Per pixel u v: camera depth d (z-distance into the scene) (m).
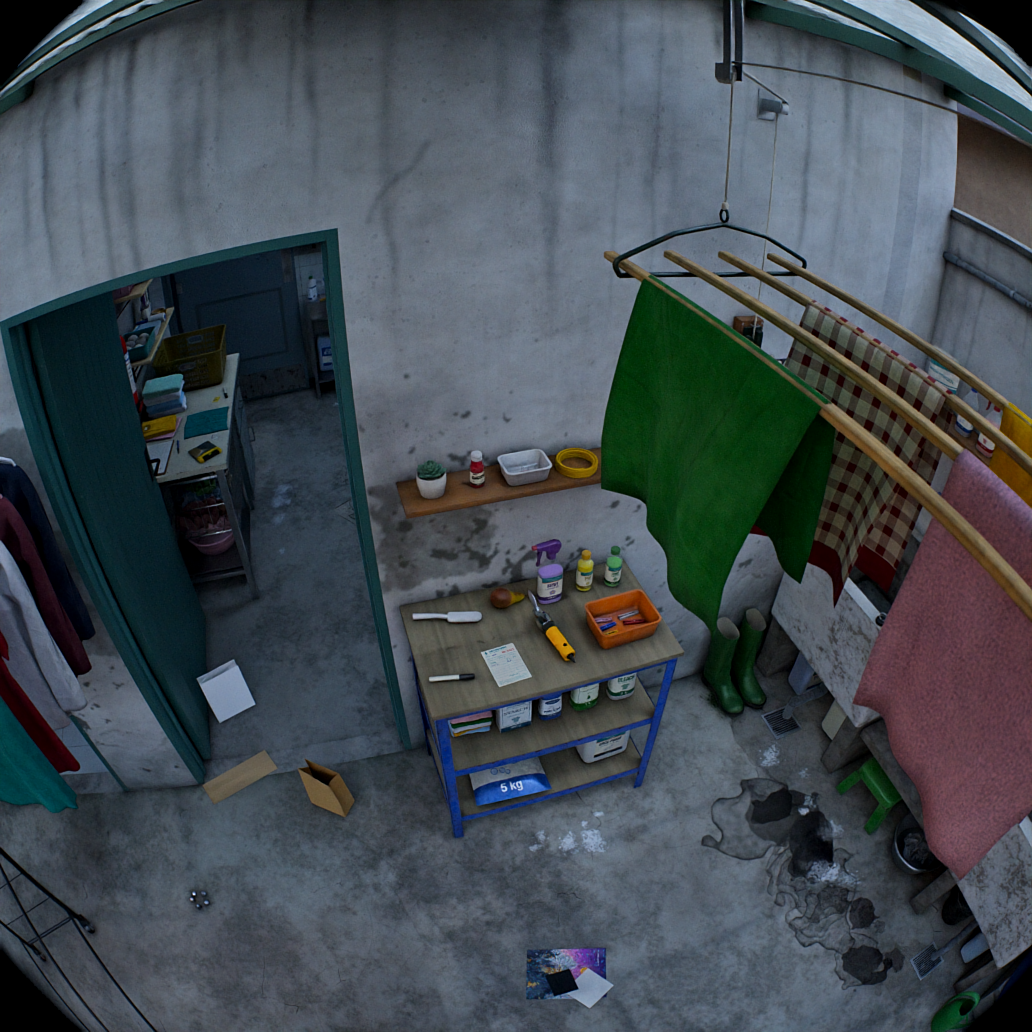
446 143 1.438
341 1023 1.717
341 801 2.424
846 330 0.920
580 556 2.386
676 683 3.050
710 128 1.588
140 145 1.159
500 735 2.249
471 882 2.262
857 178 1.797
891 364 0.843
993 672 0.583
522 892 2.232
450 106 1.380
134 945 1.786
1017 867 1.378
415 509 1.865
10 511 1.251
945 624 0.664
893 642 0.757
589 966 1.972
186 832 2.301
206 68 1.104
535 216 1.625
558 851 2.378
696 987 1.865
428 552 2.162
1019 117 0.693
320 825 2.421
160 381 3.260
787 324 0.897
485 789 2.361
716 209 1.752
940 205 1.945
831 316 0.951
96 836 2.175
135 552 2.237
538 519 2.226
